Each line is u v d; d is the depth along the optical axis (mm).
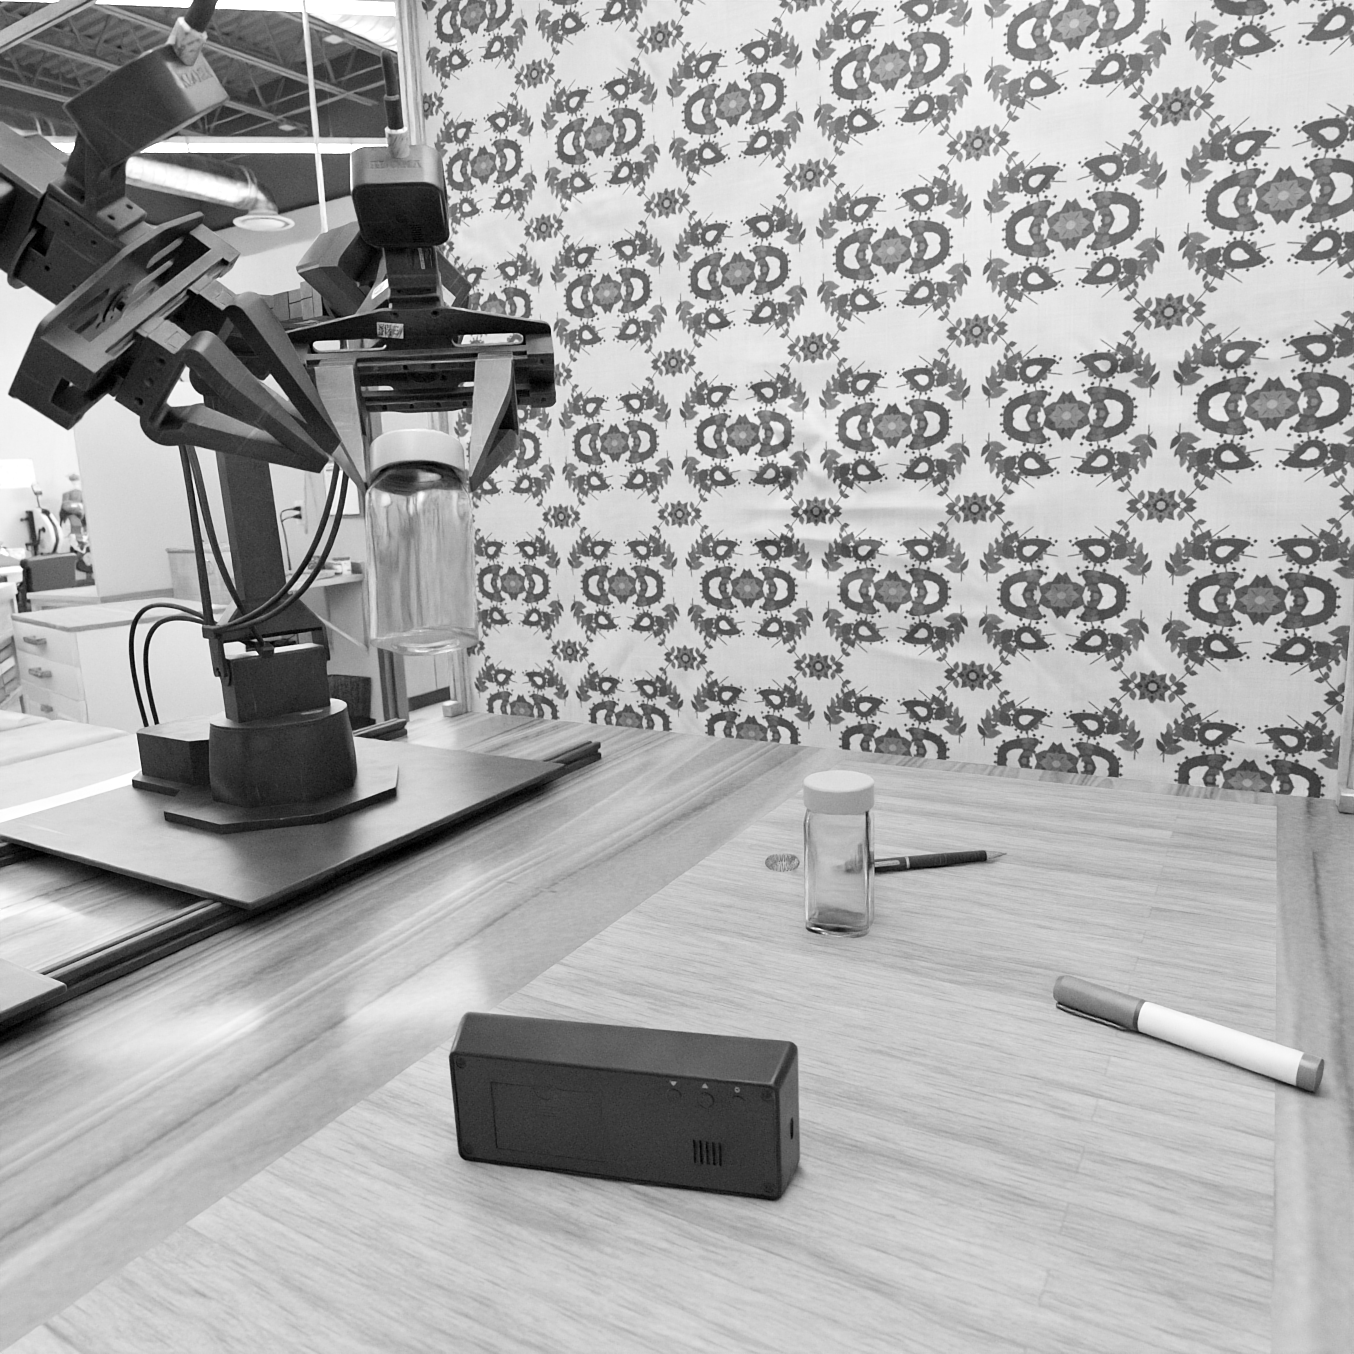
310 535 5030
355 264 675
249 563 923
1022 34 921
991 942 668
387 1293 396
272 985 653
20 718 2869
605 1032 465
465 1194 451
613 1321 378
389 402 576
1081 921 692
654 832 906
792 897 753
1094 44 893
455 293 656
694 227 1119
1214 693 945
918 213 997
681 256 1133
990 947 661
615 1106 448
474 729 1314
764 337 1102
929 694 1084
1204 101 860
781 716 1179
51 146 429
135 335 421
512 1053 457
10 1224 441
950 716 1077
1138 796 941
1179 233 889
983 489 1016
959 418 1015
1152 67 875
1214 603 931
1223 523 915
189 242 490
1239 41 839
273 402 460
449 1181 460
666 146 1117
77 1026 609
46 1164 481
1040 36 914
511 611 1352
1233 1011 570
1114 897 727
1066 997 576
